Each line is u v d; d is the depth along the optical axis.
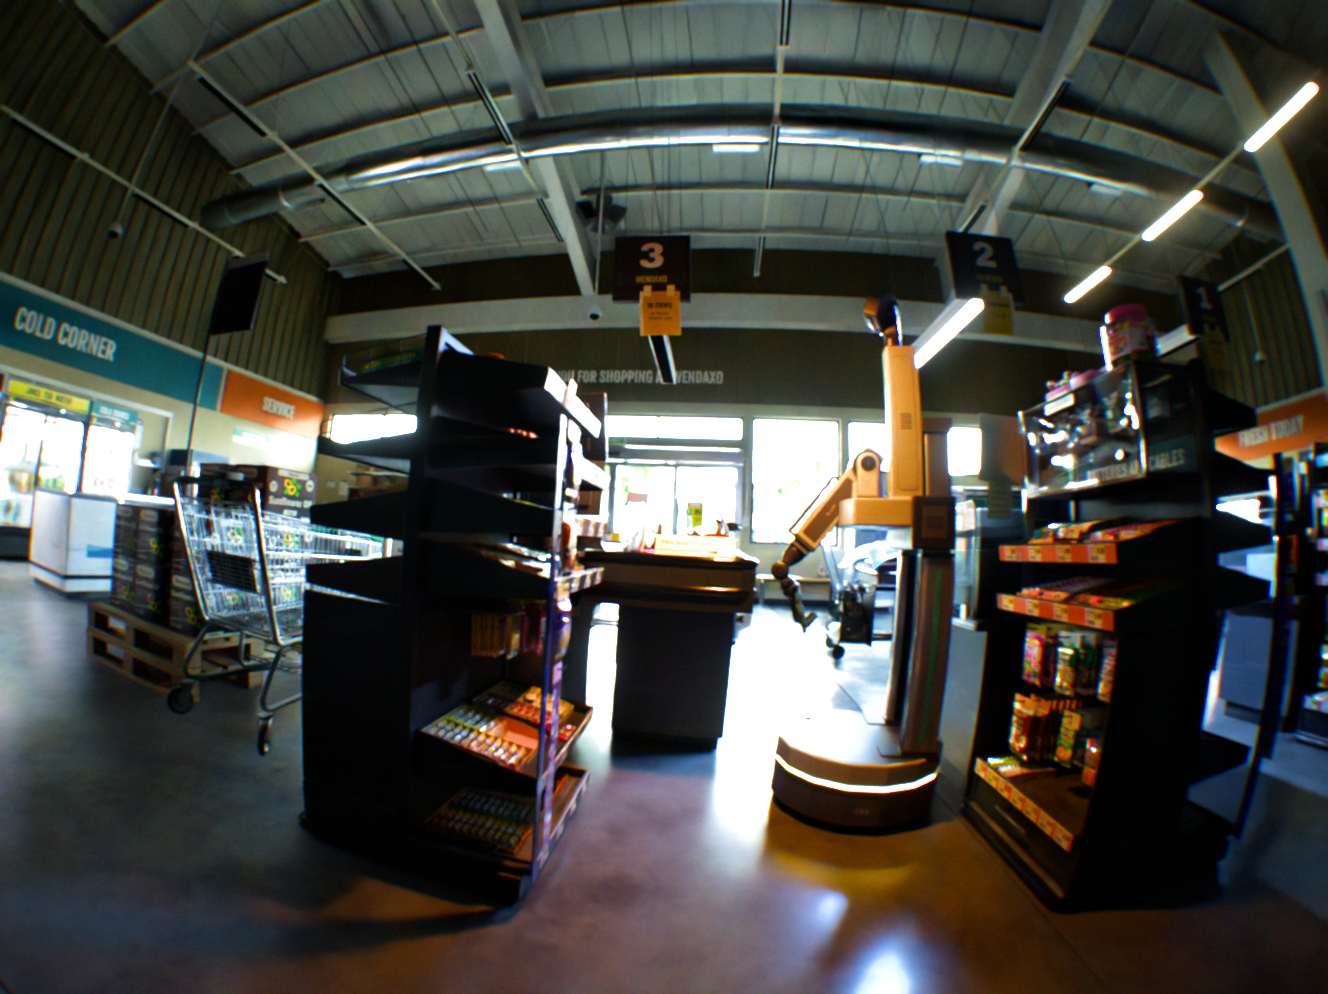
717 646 2.222
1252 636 1.334
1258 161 2.326
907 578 1.784
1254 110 2.119
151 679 2.015
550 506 2.163
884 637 3.378
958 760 1.557
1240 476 0.771
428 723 1.294
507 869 1.066
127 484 5.503
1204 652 0.729
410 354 1.372
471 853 1.102
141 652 2.003
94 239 5.134
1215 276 5.300
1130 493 1.119
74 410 4.698
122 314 5.822
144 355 6.215
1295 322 3.564
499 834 1.209
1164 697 0.765
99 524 3.379
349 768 1.223
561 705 1.657
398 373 1.351
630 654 2.304
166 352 6.601
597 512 2.201
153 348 6.359
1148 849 0.685
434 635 1.339
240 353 8.171
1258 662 1.255
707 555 1.841
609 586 1.823
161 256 6.325
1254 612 1.349
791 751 1.577
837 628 3.538
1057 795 1.038
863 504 1.580
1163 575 0.941
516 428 1.892
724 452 8.365
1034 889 0.827
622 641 2.320
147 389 6.325
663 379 4.803
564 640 1.104
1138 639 0.815
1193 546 0.803
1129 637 0.824
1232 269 4.828
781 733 1.714
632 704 2.269
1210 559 0.758
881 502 1.558
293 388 9.581
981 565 1.635
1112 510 1.205
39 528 3.227
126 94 4.980
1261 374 4.466
